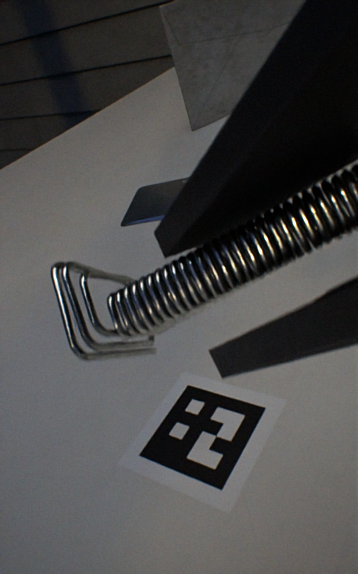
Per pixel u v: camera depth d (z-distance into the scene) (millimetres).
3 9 1455
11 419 203
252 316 215
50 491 169
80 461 176
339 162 65
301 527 136
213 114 461
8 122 1774
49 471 176
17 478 177
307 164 59
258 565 131
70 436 187
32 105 1633
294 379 180
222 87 455
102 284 273
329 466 149
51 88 1541
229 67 450
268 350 57
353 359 180
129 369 208
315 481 146
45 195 422
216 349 69
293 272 234
